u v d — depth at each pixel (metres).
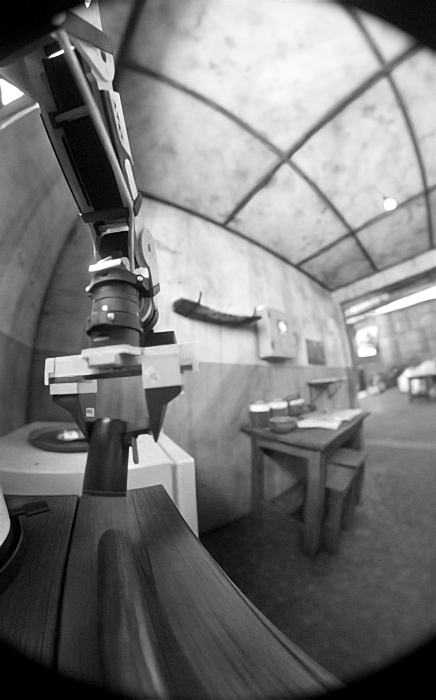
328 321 2.360
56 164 0.407
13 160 0.211
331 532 0.610
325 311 2.389
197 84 0.446
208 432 1.049
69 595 0.054
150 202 1.182
